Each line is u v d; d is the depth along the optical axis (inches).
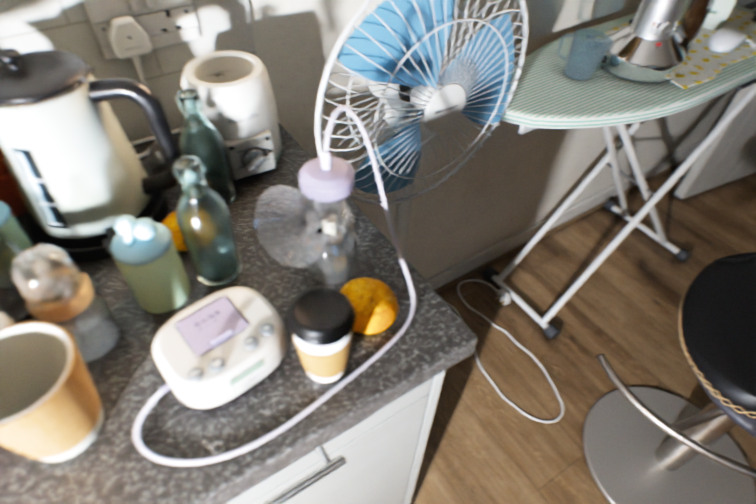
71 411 17.12
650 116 39.28
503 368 62.25
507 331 66.06
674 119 79.16
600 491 52.34
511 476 53.30
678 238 78.39
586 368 62.36
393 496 40.03
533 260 74.88
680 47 41.01
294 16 33.74
